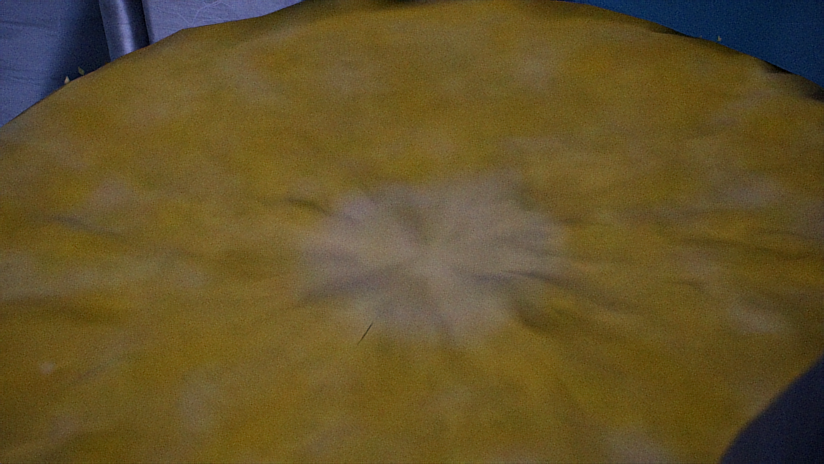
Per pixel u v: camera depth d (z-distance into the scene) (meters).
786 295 0.177
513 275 0.179
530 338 0.172
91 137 0.196
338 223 0.184
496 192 0.187
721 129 0.195
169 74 0.203
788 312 0.175
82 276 0.180
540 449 0.163
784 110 0.198
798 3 0.419
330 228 0.184
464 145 0.194
